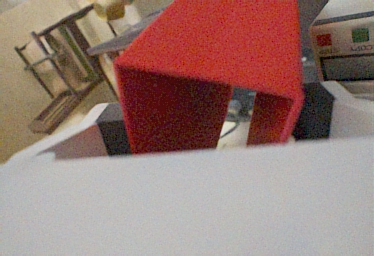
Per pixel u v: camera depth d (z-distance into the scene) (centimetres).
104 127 7.8
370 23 23.7
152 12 156.2
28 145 189.7
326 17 28.1
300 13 58.8
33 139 192.0
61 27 150.9
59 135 7.2
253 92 71.9
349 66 27.7
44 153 6.3
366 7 25.7
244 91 73.7
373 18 23.4
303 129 7.6
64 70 166.8
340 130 6.9
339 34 26.2
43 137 197.2
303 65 57.5
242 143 89.1
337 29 26.0
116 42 111.8
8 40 174.0
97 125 7.8
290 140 79.9
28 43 177.3
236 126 90.6
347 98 6.8
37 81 190.8
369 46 25.1
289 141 79.8
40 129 155.4
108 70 131.1
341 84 29.7
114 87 139.2
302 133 7.6
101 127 7.8
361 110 6.1
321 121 7.2
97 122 7.8
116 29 198.5
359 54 26.2
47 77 195.7
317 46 28.6
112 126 7.8
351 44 26.1
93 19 208.0
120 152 8.3
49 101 198.4
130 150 8.2
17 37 177.9
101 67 133.0
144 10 167.0
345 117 6.7
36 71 189.6
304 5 57.0
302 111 7.3
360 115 6.2
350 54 26.8
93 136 7.7
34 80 189.2
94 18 206.1
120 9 150.0
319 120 7.2
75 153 7.3
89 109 203.0
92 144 7.7
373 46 24.9
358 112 6.2
